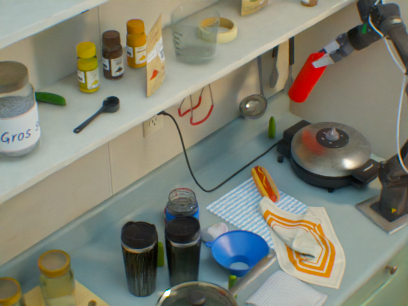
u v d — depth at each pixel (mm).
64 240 2003
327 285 1958
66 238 2006
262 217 2152
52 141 1600
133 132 2057
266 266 1872
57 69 1772
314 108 2496
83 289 1923
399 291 2363
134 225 1872
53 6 1409
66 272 1802
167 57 1857
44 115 1672
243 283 1842
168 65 1829
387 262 2050
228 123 2355
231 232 2020
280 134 2457
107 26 1830
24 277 1948
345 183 2216
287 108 2536
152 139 2128
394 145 2335
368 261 2024
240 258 2019
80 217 2031
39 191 1891
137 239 1817
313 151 2212
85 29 1783
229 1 2082
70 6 1408
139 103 1706
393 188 2094
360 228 2122
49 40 1719
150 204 2198
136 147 2092
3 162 1546
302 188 2253
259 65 2281
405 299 2441
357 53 2281
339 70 2357
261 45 1900
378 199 2199
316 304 1903
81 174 1977
